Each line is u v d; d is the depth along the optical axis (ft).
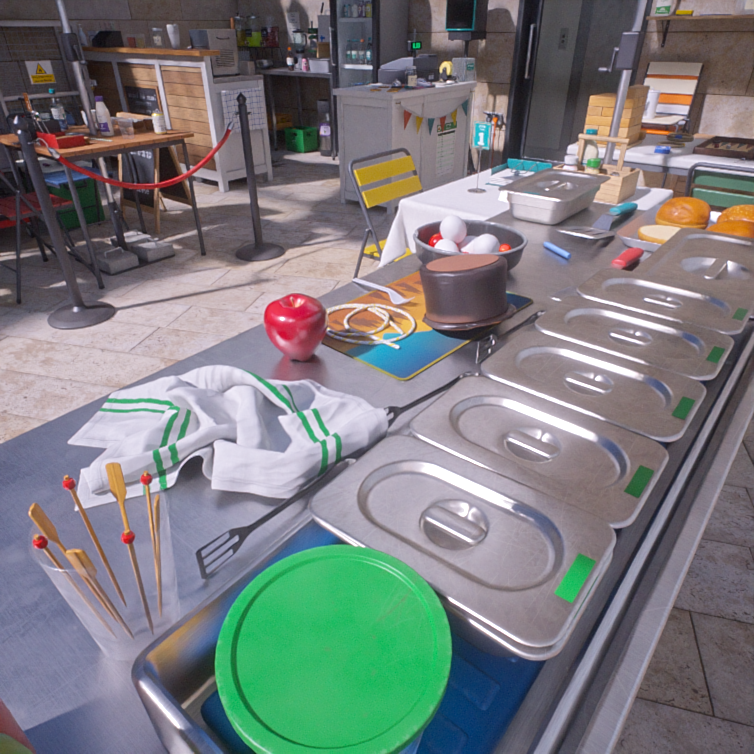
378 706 0.818
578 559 1.048
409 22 18.029
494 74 17.000
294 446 1.878
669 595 1.123
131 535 1.059
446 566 1.051
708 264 2.837
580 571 1.025
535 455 1.423
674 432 1.420
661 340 1.877
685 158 8.387
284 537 1.263
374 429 1.824
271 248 11.981
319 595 0.977
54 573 1.455
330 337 2.534
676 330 1.903
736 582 4.896
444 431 1.429
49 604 1.377
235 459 1.675
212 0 21.393
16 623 1.334
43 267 11.427
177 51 14.930
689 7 13.434
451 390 1.589
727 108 13.772
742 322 1.937
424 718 0.796
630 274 2.314
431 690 0.829
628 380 1.668
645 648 1.028
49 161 13.632
